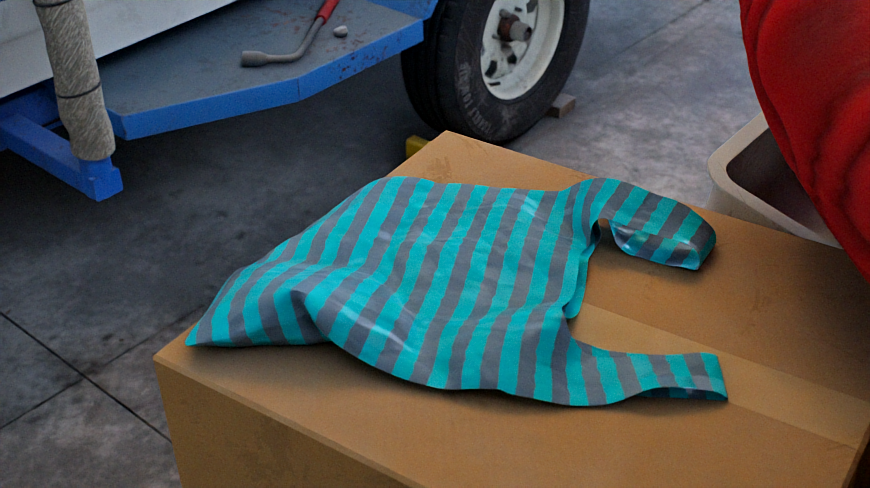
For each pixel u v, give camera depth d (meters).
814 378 0.747
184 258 2.629
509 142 3.073
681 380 0.731
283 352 0.776
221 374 0.758
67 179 2.109
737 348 0.775
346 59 2.360
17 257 2.644
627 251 0.872
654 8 3.851
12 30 1.947
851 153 0.712
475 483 0.672
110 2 2.089
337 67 2.347
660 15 3.799
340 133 3.133
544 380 0.732
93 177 2.043
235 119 3.214
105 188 2.066
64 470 2.060
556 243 0.867
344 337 0.747
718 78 3.386
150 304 2.481
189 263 2.612
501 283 0.836
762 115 1.092
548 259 0.845
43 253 2.657
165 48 2.401
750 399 0.731
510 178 0.971
